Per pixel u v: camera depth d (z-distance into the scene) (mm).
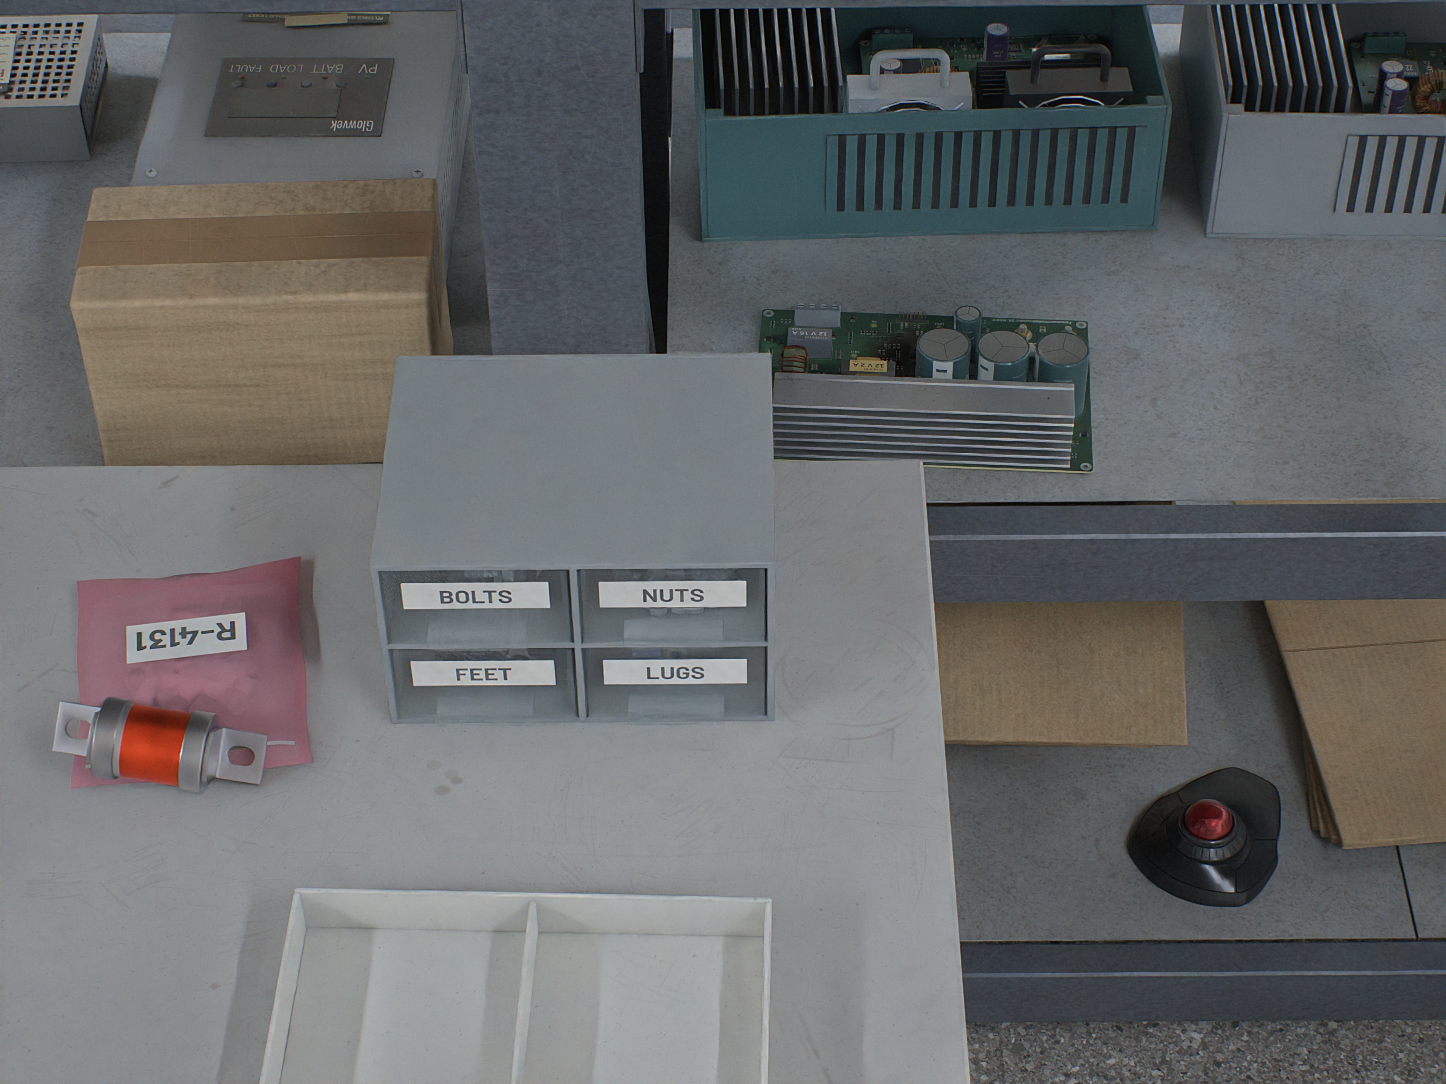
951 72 2033
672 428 1404
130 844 1361
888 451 1805
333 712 1421
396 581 1405
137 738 1353
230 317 1729
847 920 1324
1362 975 2083
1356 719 2215
